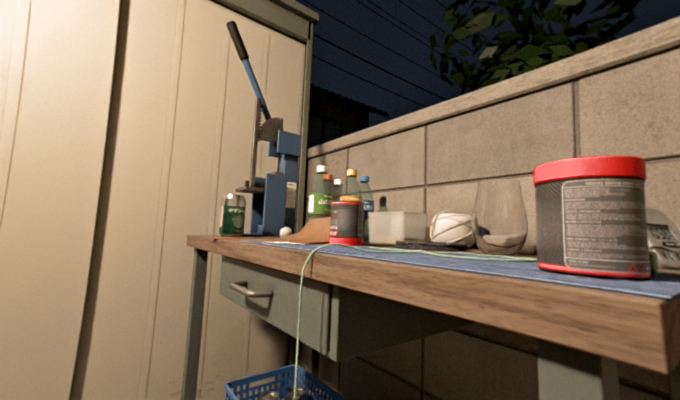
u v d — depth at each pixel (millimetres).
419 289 282
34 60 955
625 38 611
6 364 888
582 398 200
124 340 1063
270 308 552
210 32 1299
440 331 539
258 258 564
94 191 1016
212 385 1223
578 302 190
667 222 440
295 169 1113
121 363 1055
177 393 1149
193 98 1242
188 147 1220
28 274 918
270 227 1013
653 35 582
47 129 960
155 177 1145
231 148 1324
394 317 472
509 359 723
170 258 1159
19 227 913
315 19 1552
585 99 657
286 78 1508
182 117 1213
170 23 1208
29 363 912
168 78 1191
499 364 739
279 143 1068
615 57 619
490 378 752
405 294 294
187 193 1208
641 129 587
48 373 934
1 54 917
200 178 1241
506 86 779
